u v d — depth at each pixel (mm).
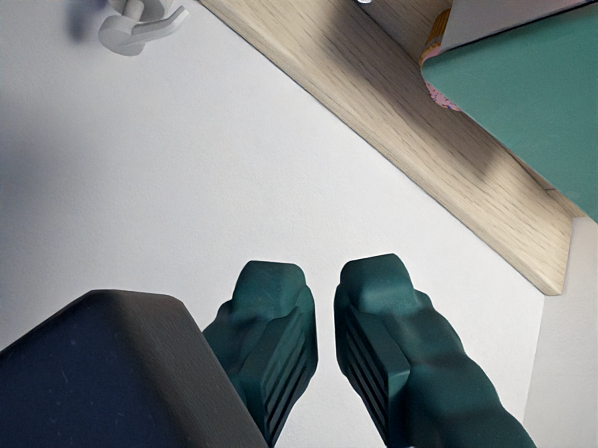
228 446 96
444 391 203
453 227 719
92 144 493
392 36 656
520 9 450
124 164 507
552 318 795
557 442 739
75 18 491
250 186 572
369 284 228
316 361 244
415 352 216
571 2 425
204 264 541
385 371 209
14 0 465
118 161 504
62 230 475
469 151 712
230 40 571
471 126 717
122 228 502
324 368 604
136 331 92
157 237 519
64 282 473
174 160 532
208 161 550
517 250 749
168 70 534
